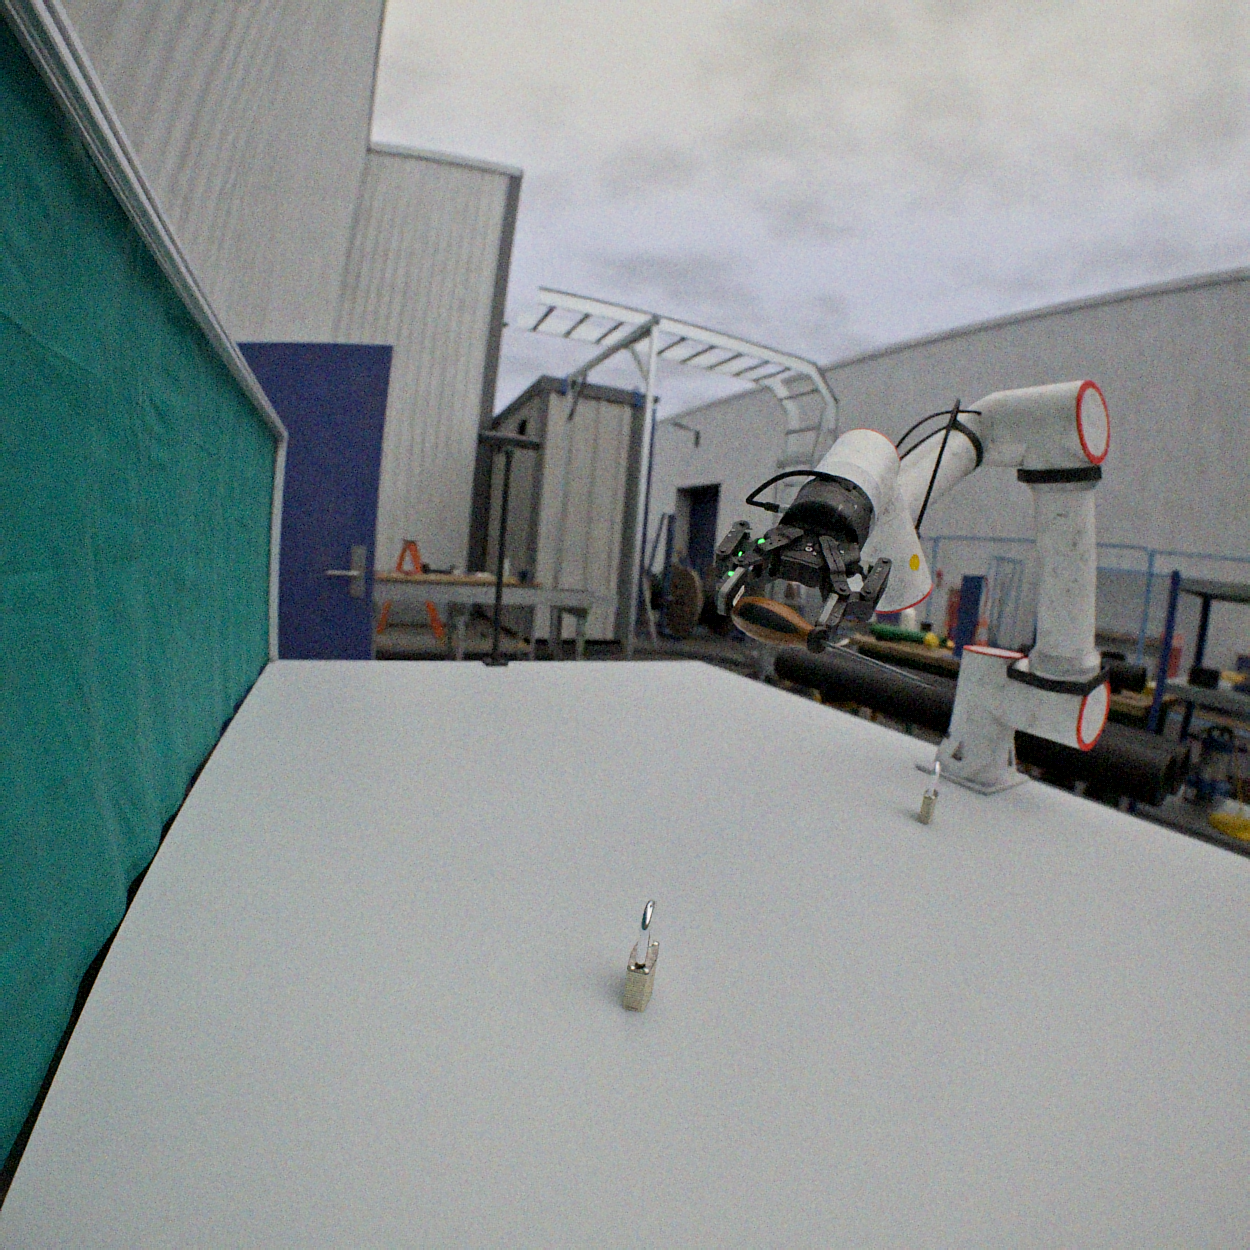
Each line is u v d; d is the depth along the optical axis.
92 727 0.359
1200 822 1.474
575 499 7.467
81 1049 0.235
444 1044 0.328
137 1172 0.176
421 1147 0.245
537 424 7.239
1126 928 0.436
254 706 0.999
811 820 0.733
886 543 0.569
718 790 0.826
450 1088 0.291
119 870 0.388
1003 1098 0.271
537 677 1.488
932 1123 0.262
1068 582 0.693
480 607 10.027
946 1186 0.215
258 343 2.121
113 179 0.250
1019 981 0.388
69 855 0.307
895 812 0.762
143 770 0.469
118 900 0.369
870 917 0.505
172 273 0.406
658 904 0.526
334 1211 0.193
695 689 1.493
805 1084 0.307
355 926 0.439
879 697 2.319
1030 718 0.781
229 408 0.785
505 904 0.505
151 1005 0.293
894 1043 0.338
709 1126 0.277
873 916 0.507
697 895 0.545
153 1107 0.218
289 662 1.391
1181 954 0.376
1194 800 1.669
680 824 0.707
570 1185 0.233
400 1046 0.319
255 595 1.173
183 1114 0.222
